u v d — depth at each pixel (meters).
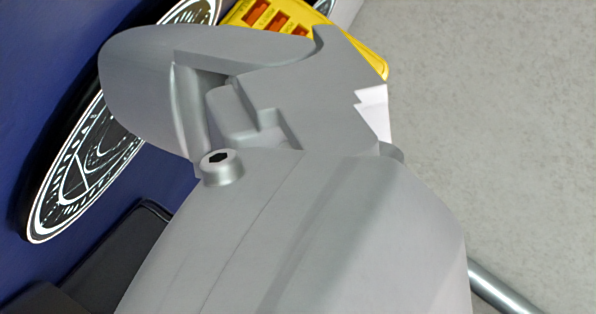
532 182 0.846
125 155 0.457
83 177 0.424
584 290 0.883
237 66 0.236
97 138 0.405
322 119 0.206
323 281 0.165
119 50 0.263
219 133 0.221
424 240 0.182
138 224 0.568
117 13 0.367
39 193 0.388
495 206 0.878
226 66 0.238
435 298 0.182
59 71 0.355
